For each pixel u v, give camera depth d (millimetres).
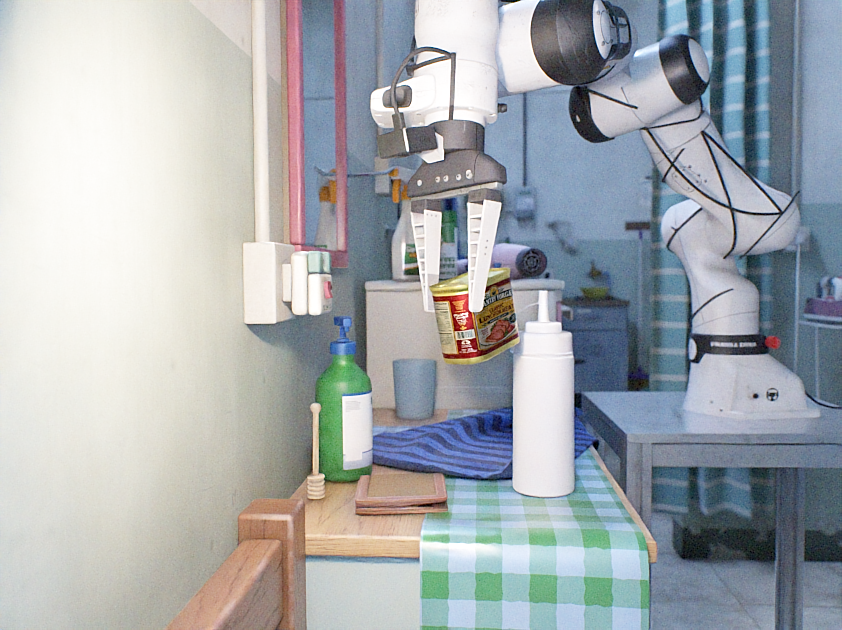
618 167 4884
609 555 683
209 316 647
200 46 629
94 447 454
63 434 420
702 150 1182
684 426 1162
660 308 2454
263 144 765
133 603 504
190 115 606
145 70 525
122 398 489
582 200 4913
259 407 793
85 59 445
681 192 1234
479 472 898
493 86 729
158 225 545
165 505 555
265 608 571
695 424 1177
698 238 1281
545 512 772
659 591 2278
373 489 813
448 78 709
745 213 1120
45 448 403
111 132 476
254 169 769
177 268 579
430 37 724
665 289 2442
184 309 592
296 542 637
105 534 466
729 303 1243
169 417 563
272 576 591
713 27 2418
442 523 728
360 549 711
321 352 1103
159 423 546
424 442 1017
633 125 1118
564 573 682
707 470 2417
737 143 2363
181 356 586
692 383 1296
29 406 388
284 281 756
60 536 417
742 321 1243
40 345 398
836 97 2430
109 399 472
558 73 756
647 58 1063
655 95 1066
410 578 721
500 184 704
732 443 1120
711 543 2530
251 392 765
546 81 778
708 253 1286
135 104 509
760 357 1249
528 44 752
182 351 588
